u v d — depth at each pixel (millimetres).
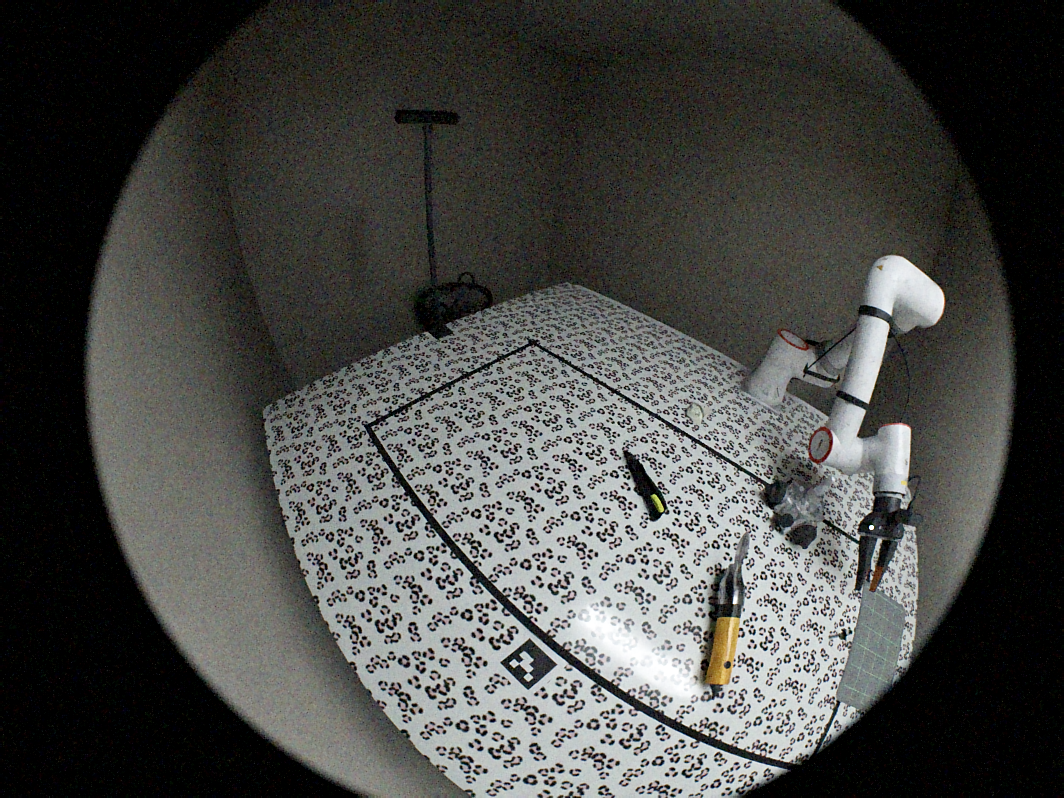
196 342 341
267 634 164
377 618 305
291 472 464
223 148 600
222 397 412
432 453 573
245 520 296
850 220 1104
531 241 2726
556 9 936
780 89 981
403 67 1063
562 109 2065
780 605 334
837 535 427
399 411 649
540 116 1971
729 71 1124
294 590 309
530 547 445
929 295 269
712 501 530
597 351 926
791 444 661
